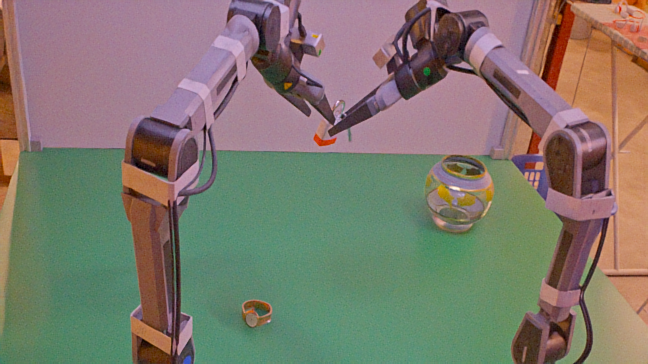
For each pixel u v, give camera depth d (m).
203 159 0.984
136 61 1.870
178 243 0.948
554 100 1.078
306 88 1.213
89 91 1.894
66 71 1.860
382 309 1.507
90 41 1.831
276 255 1.633
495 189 1.971
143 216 0.943
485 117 2.078
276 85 1.204
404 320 1.483
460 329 1.475
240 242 1.663
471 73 1.203
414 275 1.615
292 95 1.249
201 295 1.494
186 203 0.965
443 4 1.239
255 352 1.369
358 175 1.972
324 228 1.741
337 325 1.453
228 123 1.986
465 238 1.757
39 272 1.511
